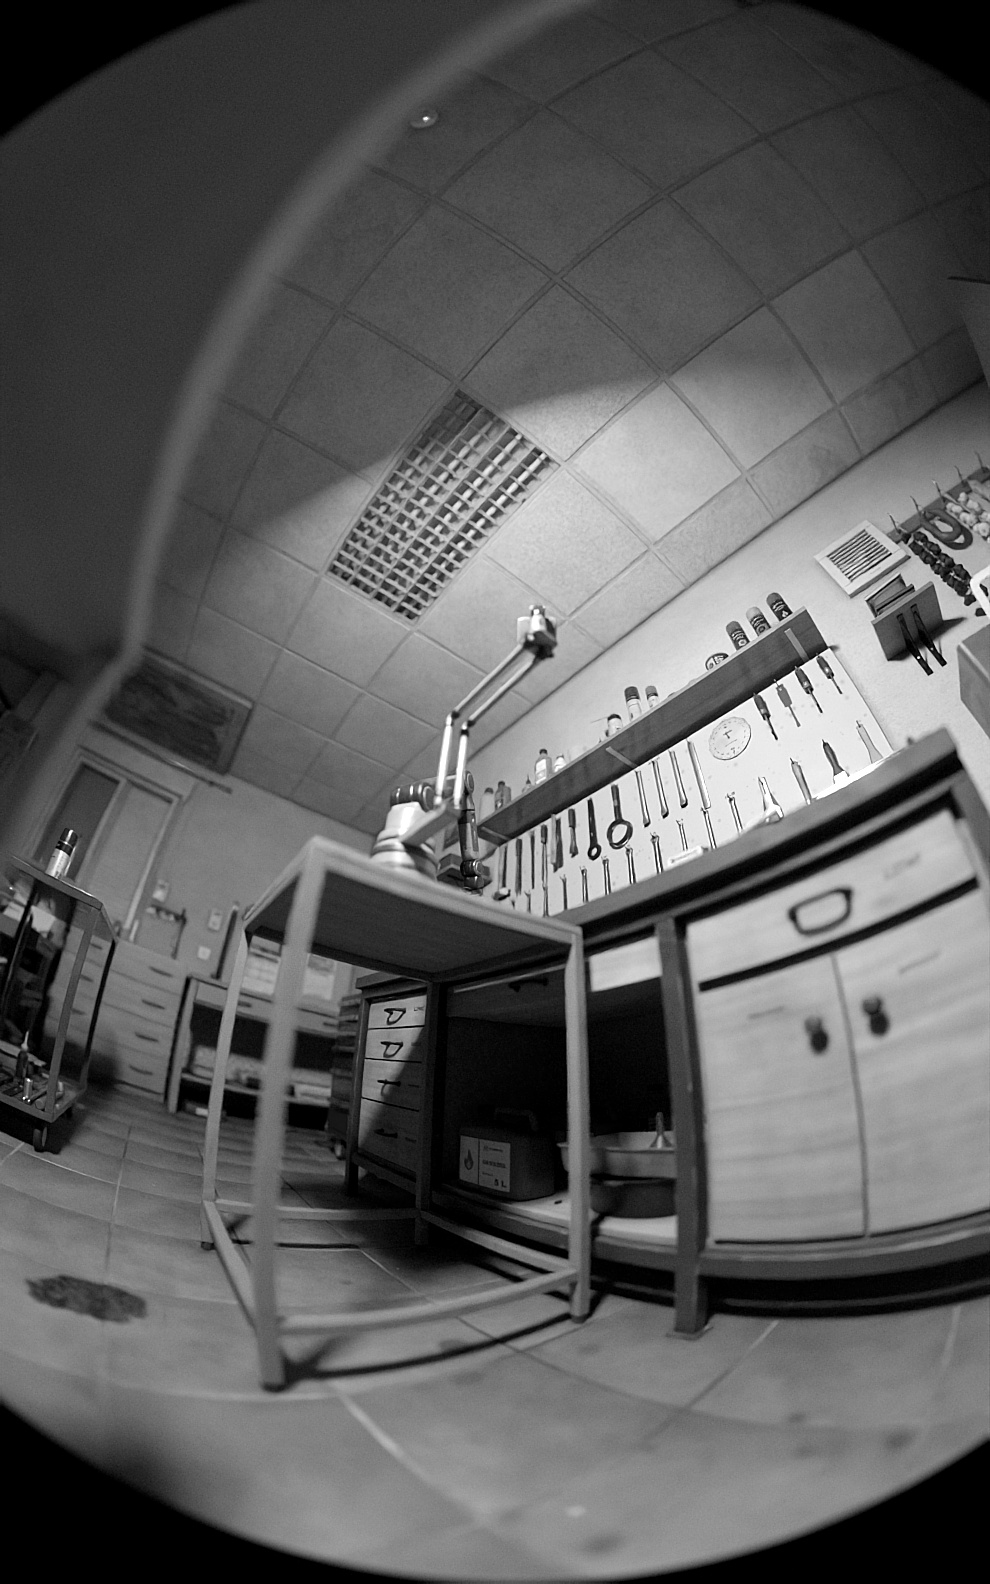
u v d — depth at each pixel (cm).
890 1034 43.8
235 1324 25.1
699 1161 53.8
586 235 91.2
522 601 231.8
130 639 27.4
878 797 57.6
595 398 148.6
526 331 126.3
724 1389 16.2
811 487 167.7
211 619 230.4
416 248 94.8
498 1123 100.8
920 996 42.9
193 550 193.4
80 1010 165.8
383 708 293.9
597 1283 57.0
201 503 173.3
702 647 197.5
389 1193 123.7
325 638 247.9
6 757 187.0
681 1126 58.5
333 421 152.6
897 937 49.6
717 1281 48.8
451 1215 105.9
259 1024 271.5
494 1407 18.2
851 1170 36.7
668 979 75.4
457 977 116.5
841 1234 31.1
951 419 108.8
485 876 247.2
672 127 43.0
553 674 271.5
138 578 23.4
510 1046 136.8
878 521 137.4
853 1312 22.8
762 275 93.2
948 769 50.1
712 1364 22.6
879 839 57.9
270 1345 18.8
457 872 240.1
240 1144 146.9
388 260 97.8
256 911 86.5
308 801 382.2
